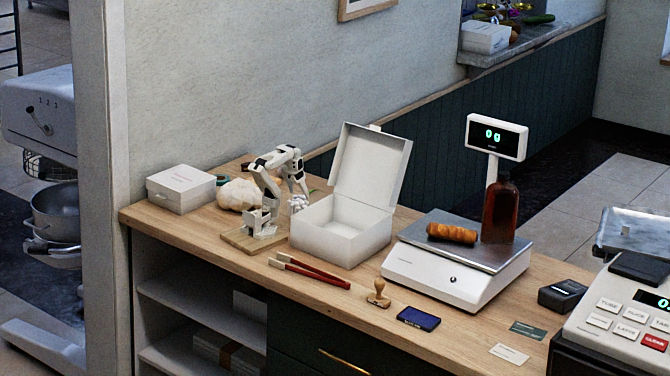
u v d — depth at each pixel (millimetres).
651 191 5503
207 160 3341
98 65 2871
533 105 5586
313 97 3778
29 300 4212
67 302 4202
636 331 2171
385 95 4226
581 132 6355
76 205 3931
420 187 4673
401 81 4312
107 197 3004
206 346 3193
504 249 2623
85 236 3132
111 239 3046
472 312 2482
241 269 2714
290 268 2674
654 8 6011
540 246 4820
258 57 3439
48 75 3603
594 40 6141
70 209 3929
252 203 3017
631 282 2310
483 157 5191
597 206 5289
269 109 3563
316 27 3685
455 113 4796
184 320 3393
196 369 3148
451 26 4575
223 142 3389
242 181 3033
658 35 6036
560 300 2501
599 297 2281
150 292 3104
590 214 5190
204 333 3230
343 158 2951
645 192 5487
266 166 2775
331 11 3742
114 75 2877
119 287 3109
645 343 2139
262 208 2863
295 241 2802
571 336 2210
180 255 3292
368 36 4001
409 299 2558
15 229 4843
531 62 5416
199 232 2891
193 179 3062
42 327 4015
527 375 2257
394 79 4257
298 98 3697
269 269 2689
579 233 4971
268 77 3513
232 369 3133
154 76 3035
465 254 2589
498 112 5213
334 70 3854
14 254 4599
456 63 4707
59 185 3878
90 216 3087
